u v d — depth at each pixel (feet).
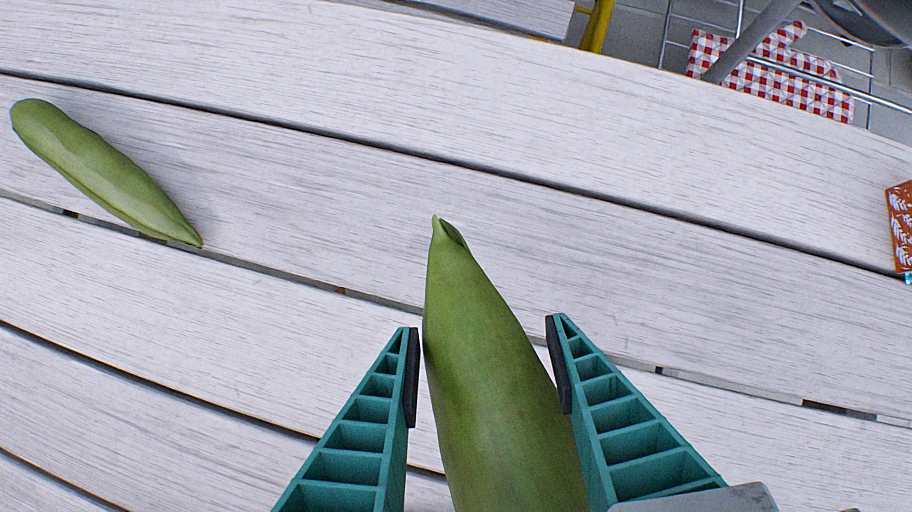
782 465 1.121
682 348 1.165
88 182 1.177
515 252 1.209
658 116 1.222
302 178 1.257
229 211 1.261
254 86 1.291
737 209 1.188
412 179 1.241
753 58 2.159
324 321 1.219
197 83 1.302
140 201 1.182
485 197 1.226
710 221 1.202
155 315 1.246
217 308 1.238
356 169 1.251
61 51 1.346
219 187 1.269
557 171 1.222
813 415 1.128
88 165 1.177
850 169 1.180
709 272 1.178
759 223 1.182
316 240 1.240
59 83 1.400
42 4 1.371
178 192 1.274
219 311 1.237
